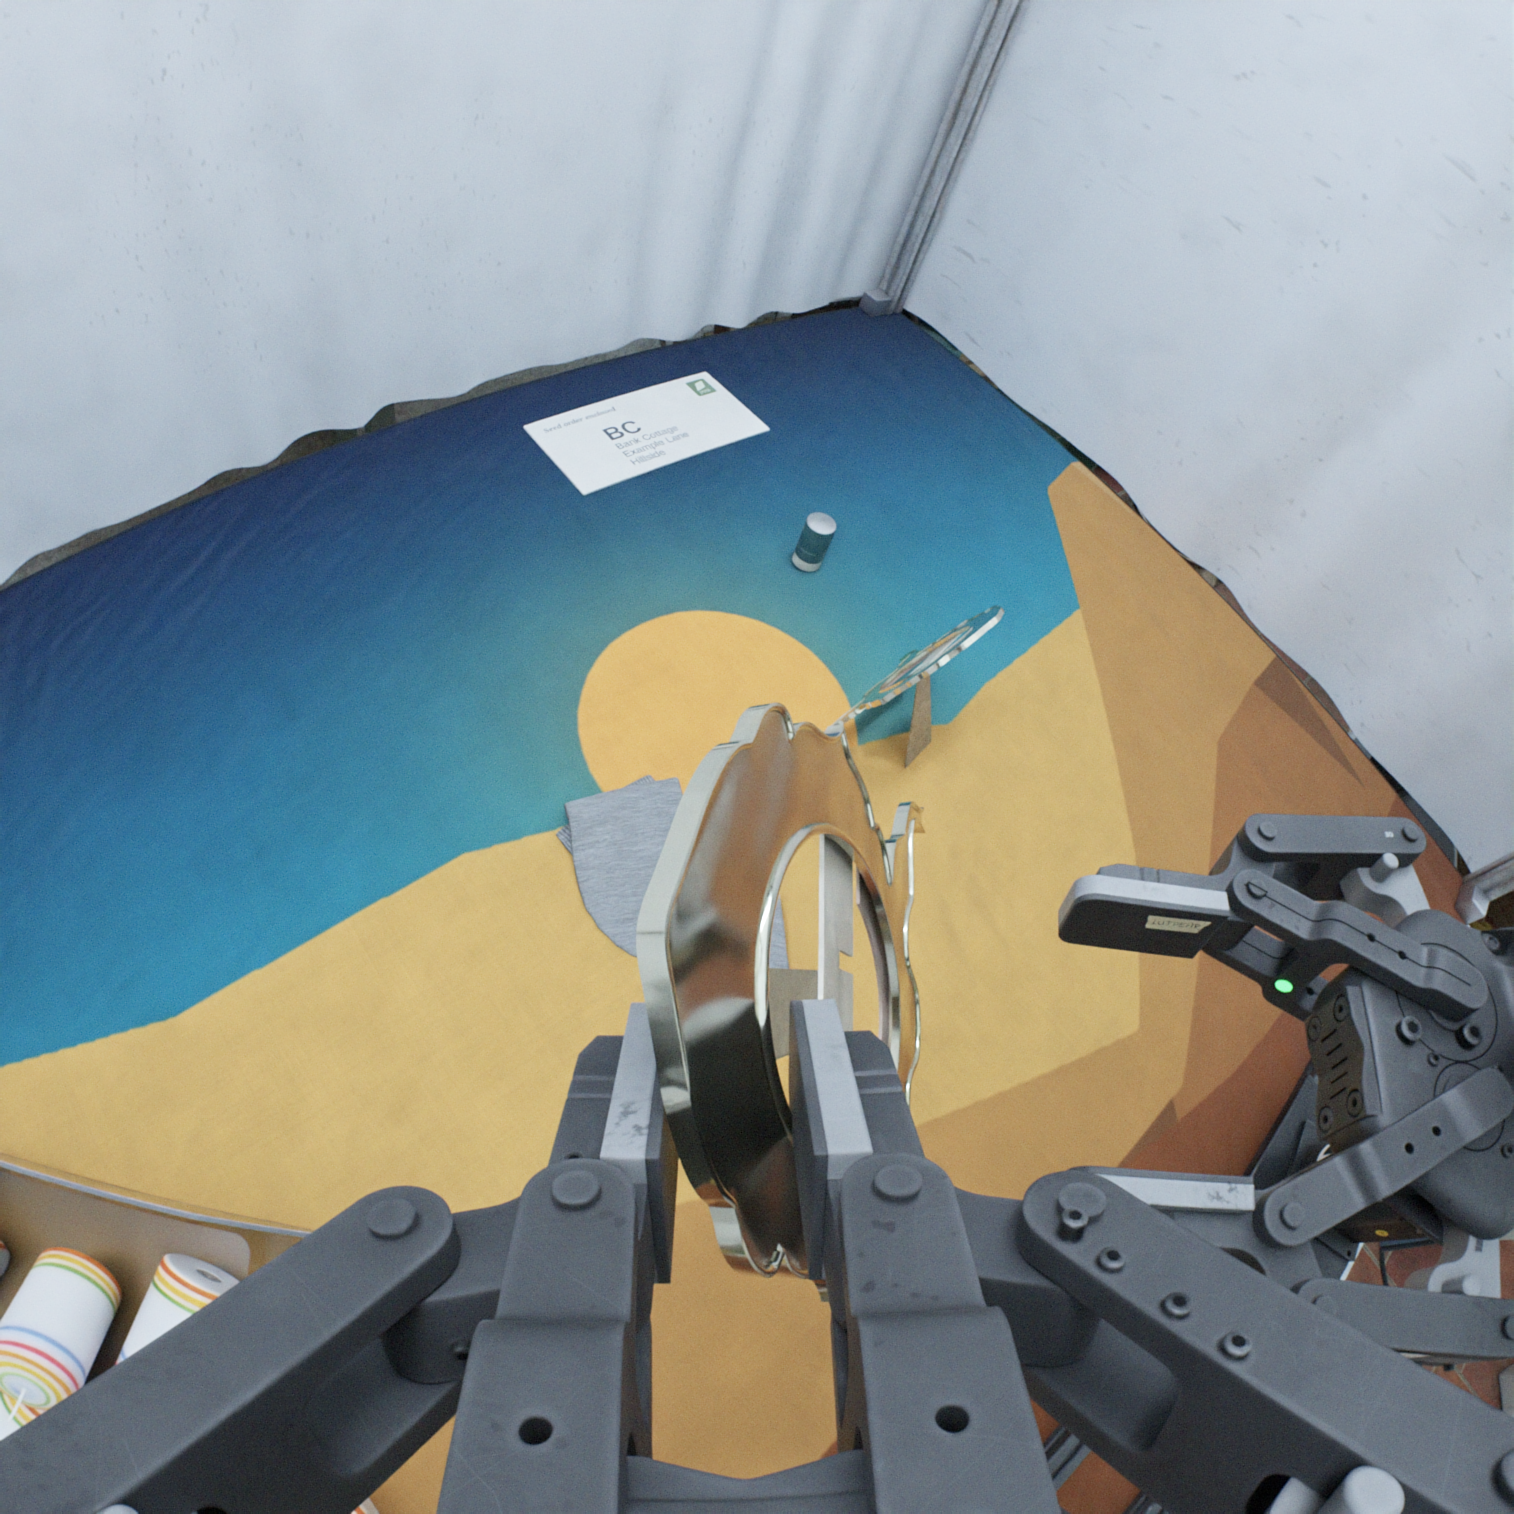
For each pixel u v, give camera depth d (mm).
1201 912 165
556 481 674
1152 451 842
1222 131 584
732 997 103
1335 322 599
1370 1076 136
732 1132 97
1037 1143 474
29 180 312
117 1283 286
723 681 604
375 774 500
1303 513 734
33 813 417
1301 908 163
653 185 656
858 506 747
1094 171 705
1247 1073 533
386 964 441
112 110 321
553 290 686
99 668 481
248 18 336
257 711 499
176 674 496
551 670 574
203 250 433
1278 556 776
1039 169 755
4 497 455
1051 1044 513
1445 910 679
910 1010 207
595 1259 65
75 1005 371
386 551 594
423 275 585
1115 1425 60
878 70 664
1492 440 536
